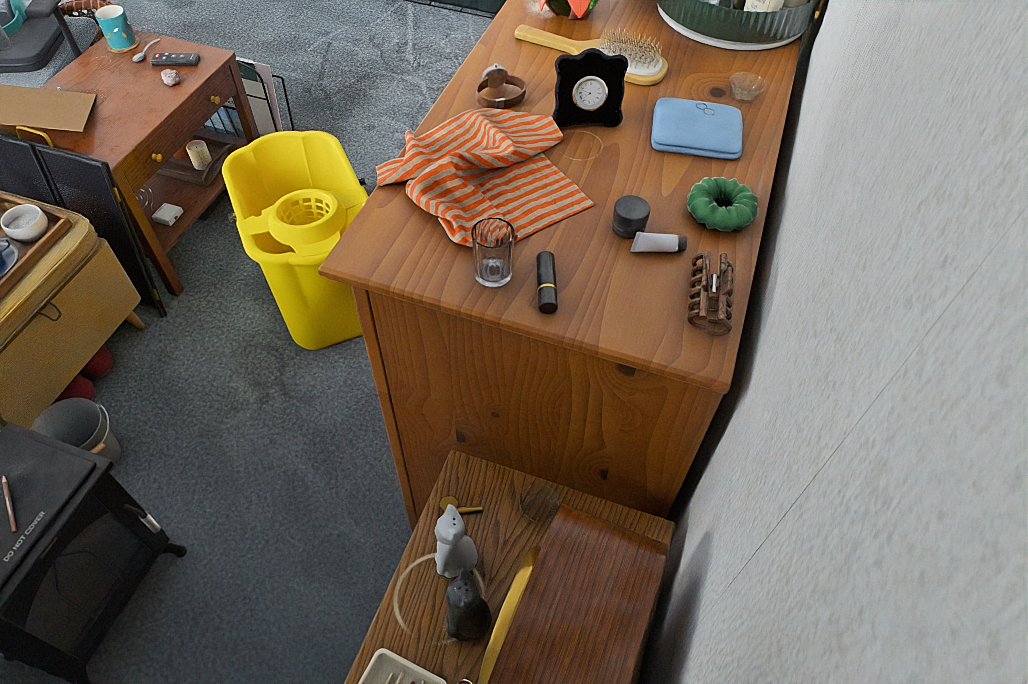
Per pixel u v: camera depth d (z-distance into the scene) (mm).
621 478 941
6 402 1728
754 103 972
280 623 1659
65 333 1843
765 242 944
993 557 188
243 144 2415
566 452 938
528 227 820
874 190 435
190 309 2205
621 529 665
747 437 634
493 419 936
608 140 919
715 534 652
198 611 1671
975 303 245
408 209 837
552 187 861
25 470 1359
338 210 1808
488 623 776
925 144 357
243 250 2356
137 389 2030
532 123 927
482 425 959
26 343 1736
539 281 753
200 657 1611
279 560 1746
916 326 295
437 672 766
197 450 1919
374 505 1836
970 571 197
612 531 657
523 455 985
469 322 788
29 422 1812
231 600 1687
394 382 950
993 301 232
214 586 1706
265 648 1625
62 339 1839
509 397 881
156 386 2037
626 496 975
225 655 1615
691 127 902
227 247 2363
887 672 229
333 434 1956
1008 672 167
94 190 1898
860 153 507
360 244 802
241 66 2477
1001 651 172
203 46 2174
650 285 773
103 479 1393
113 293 1965
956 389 240
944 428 241
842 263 463
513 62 1019
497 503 882
